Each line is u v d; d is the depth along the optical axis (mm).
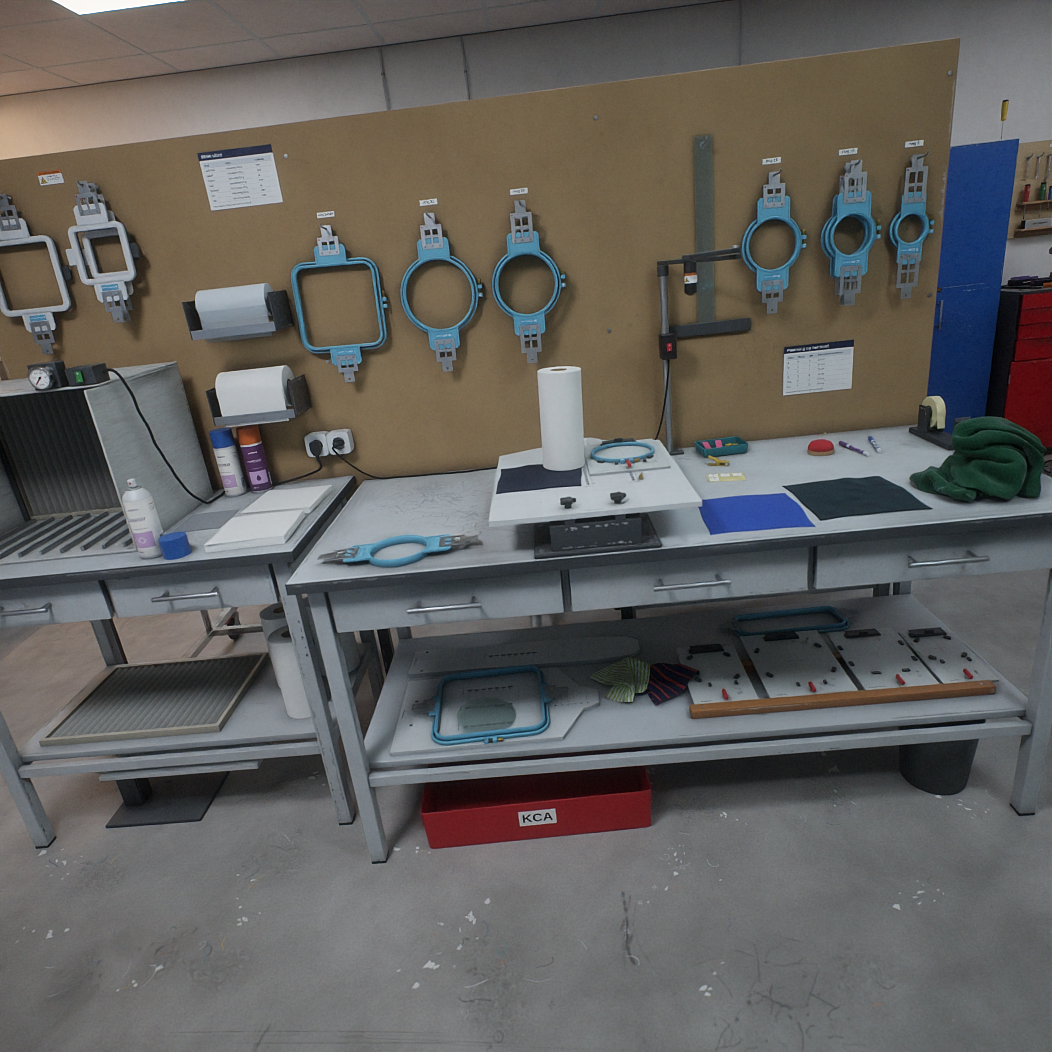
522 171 1967
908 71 1871
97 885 1922
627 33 3980
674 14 3946
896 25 3952
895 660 1940
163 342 2144
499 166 1963
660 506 1497
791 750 1750
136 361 2166
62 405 2061
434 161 1961
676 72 4044
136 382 1877
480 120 1924
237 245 2044
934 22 3945
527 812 1869
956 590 2907
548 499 1611
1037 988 1407
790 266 2020
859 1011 1402
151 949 1714
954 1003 1397
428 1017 1485
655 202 1991
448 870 1841
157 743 2001
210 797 2191
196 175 1980
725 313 2095
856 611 2222
